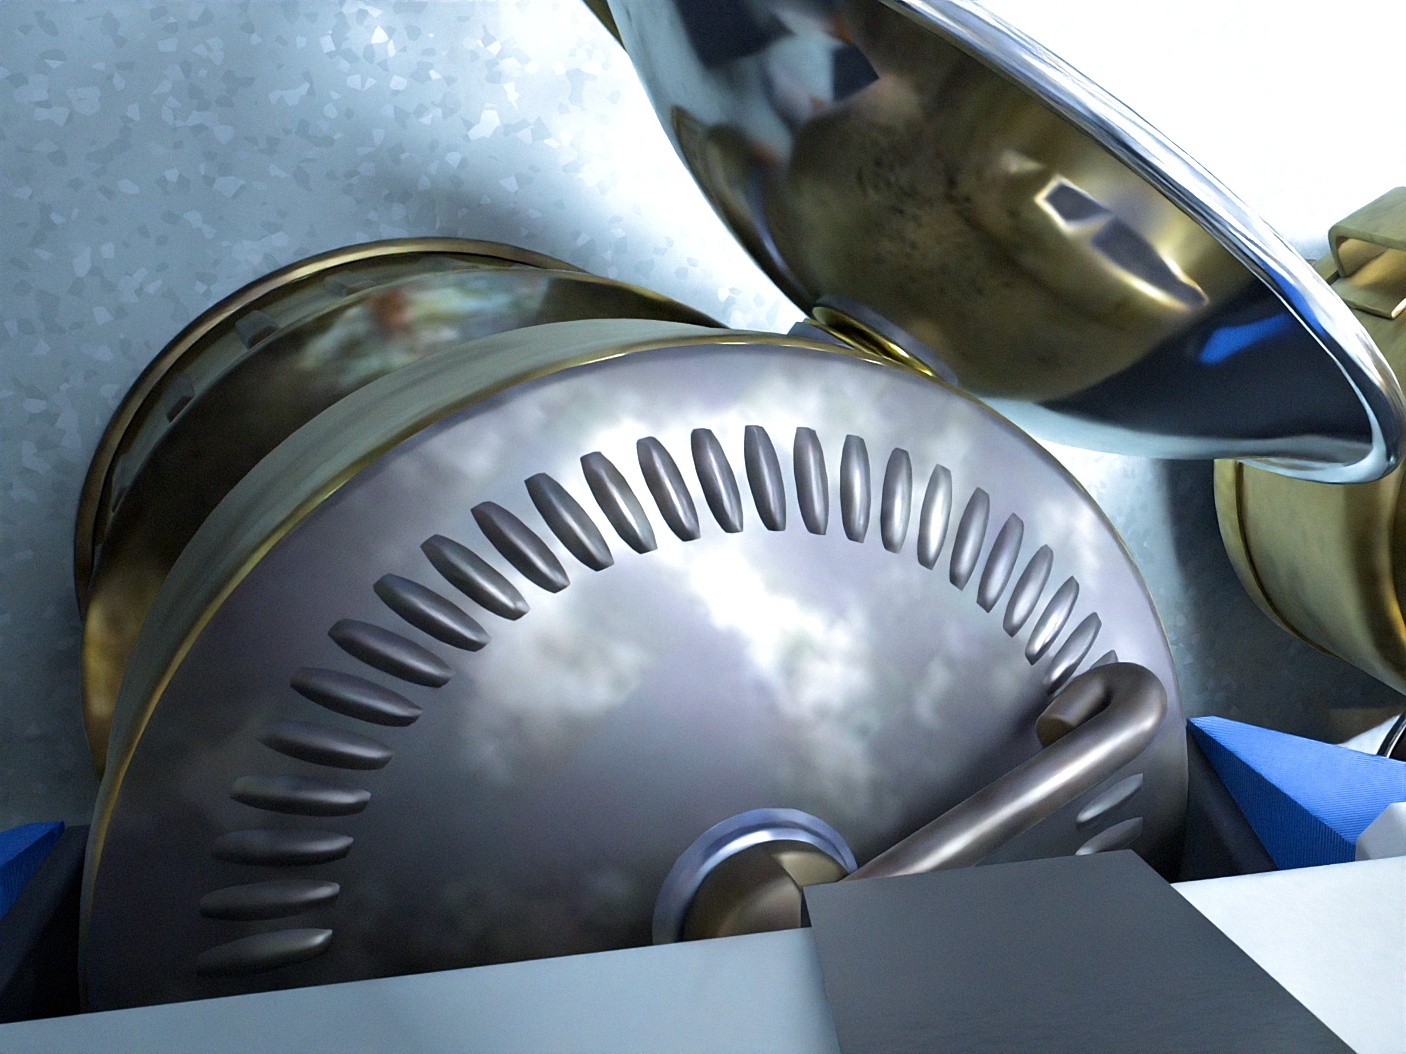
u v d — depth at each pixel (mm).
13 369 142
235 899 71
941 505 86
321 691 72
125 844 70
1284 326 94
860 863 83
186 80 146
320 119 152
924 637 85
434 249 156
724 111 96
